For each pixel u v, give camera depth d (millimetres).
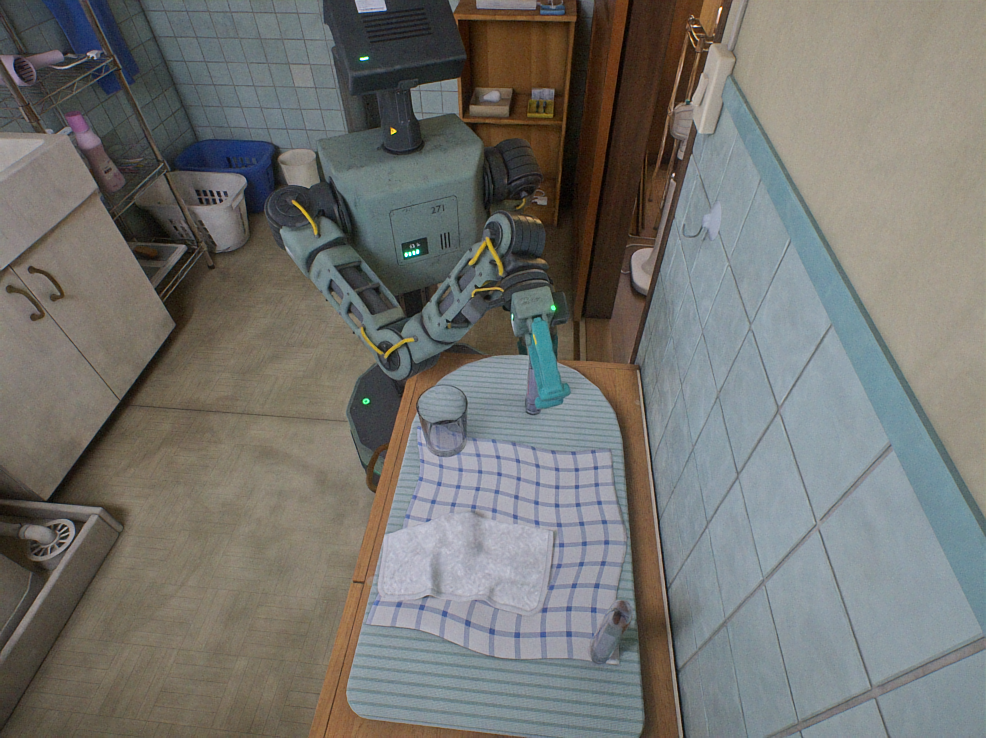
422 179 978
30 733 1278
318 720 647
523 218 684
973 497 251
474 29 2389
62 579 1422
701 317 680
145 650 1400
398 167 966
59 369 1626
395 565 743
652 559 776
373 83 826
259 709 1307
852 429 348
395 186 964
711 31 2090
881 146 337
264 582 1517
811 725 374
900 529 298
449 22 836
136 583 1519
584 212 2000
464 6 2158
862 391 340
